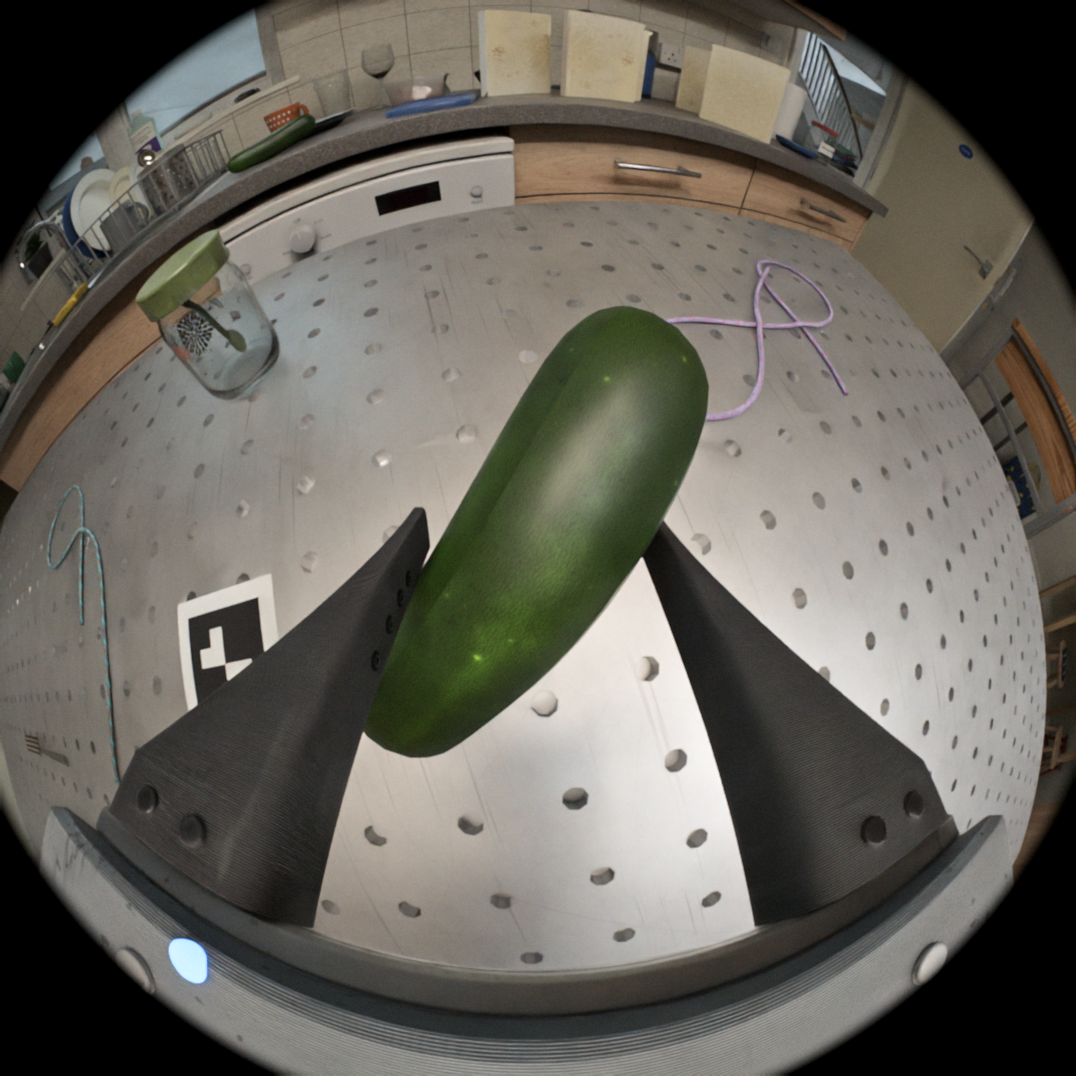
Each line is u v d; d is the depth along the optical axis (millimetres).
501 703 88
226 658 166
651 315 79
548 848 140
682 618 72
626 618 179
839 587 183
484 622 77
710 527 195
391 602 72
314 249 375
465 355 235
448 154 315
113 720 138
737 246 318
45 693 124
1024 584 175
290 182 315
